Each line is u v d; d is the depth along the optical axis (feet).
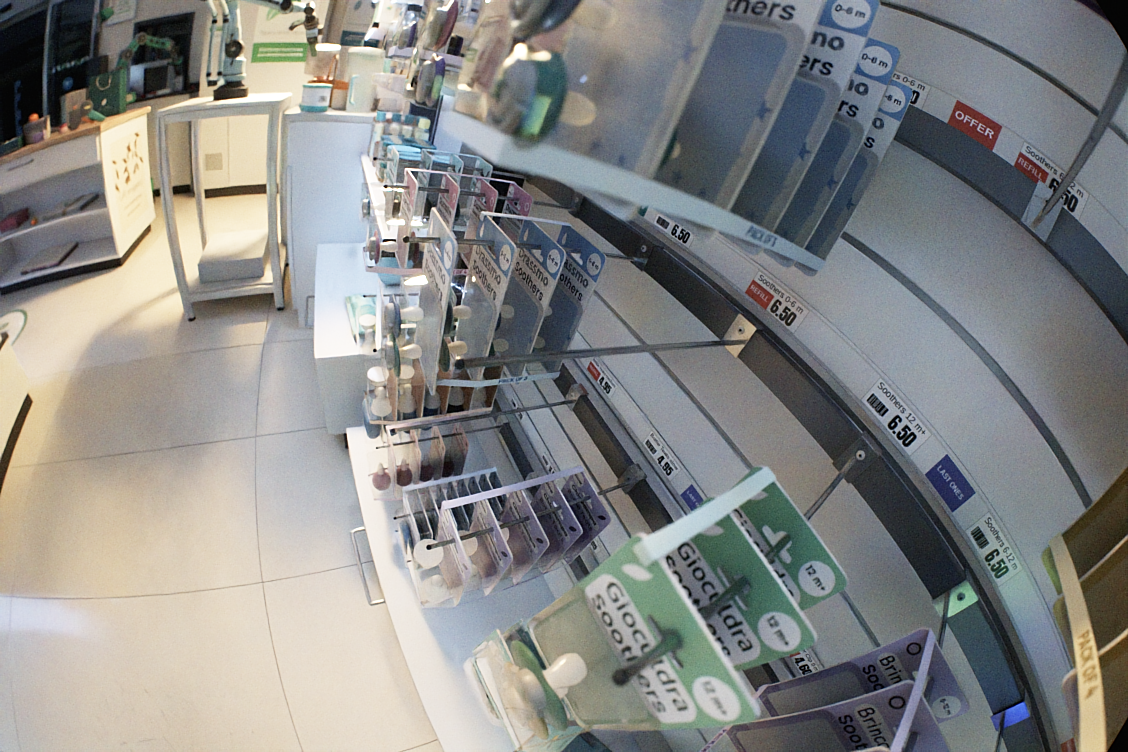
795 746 0.417
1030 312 0.349
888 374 0.698
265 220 6.666
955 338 0.532
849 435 0.718
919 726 0.228
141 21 2.910
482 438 3.073
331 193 3.680
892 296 0.663
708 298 1.043
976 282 0.464
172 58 4.098
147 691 1.186
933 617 0.531
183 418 3.021
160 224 5.404
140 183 4.147
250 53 4.887
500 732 1.588
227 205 6.777
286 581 2.459
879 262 0.685
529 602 2.282
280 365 4.085
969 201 0.431
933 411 0.596
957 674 0.409
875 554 0.719
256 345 4.160
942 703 0.266
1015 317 0.386
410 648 1.823
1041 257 0.297
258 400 3.611
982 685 0.289
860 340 0.756
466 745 1.478
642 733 1.608
